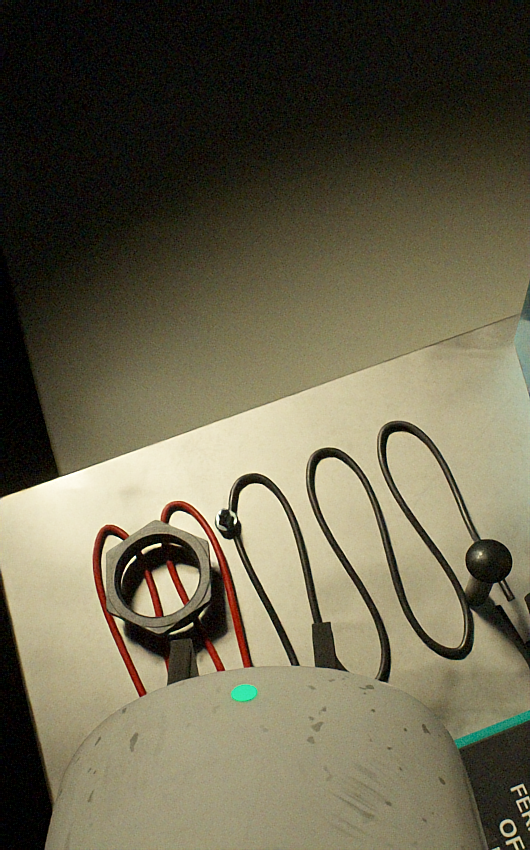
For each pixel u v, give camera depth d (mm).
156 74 847
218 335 704
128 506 484
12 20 905
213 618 451
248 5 881
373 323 697
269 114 809
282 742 144
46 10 907
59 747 429
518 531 458
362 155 777
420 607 444
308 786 136
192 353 699
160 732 151
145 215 767
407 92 807
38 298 737
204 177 781
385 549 457
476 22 842
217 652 443
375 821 132
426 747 151
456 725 417
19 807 1155
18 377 1461
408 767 144
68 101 841
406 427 487
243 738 145
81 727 432
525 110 784
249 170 780
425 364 507
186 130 809
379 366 509
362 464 483
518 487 468
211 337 704
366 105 804
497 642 433
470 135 776
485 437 483
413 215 741
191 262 740
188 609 436
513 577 447
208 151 795
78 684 442
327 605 449
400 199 750
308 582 452
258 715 149
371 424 493
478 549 397
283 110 810
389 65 825
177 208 768
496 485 470
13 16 908
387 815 133
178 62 852
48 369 704
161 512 480
